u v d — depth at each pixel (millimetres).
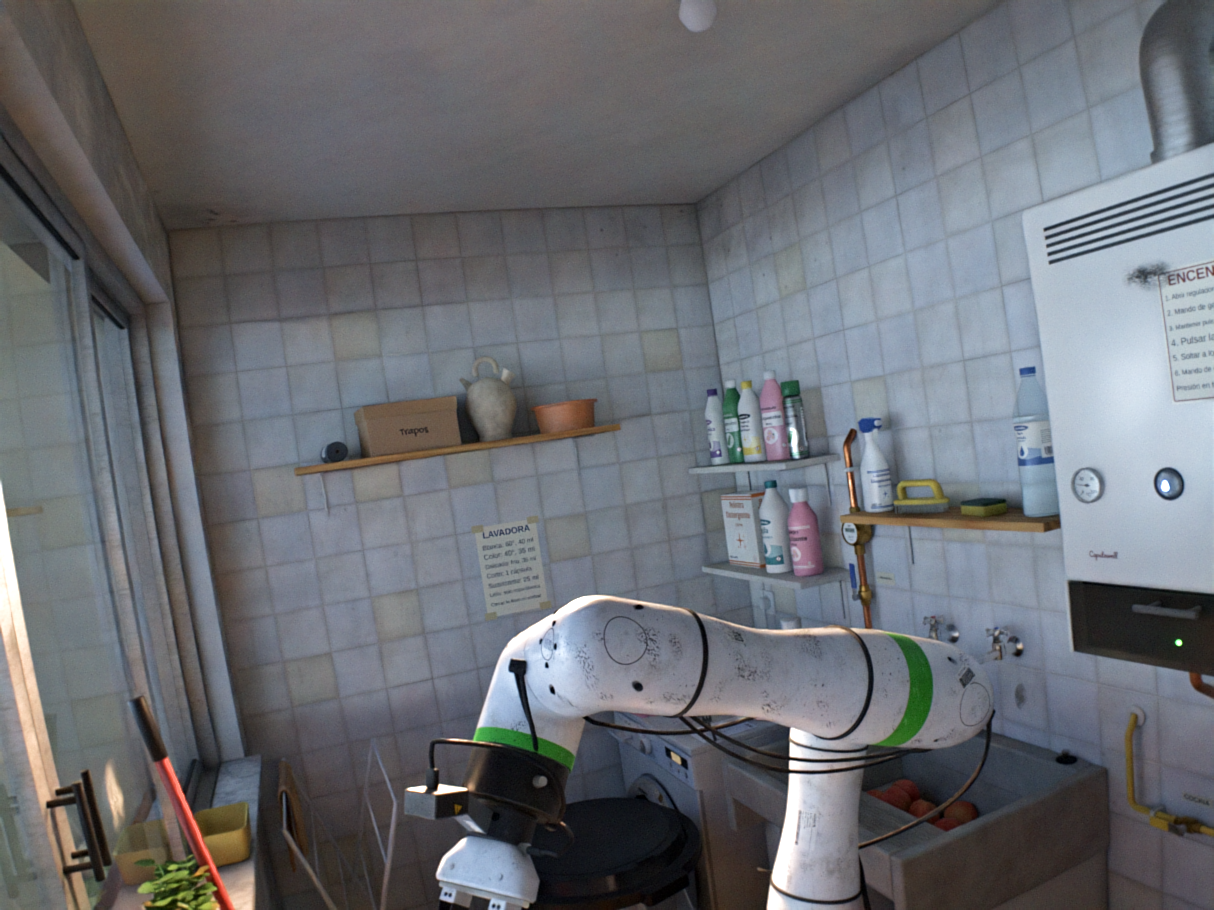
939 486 2046
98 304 1899
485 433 2644
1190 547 1201
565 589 2901
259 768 2256
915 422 2210
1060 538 1821
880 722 853
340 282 2643
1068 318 1352
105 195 1446
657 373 3040
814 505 2699
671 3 1597
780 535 2675
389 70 1704
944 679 887
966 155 1900
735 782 2148
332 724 2610
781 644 833
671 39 1755
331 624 2617
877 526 2420
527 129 2158
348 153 2122
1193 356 1155
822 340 2532
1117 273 1252
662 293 3052
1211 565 1172
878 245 2236
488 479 2809
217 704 2350
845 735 855
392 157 2204
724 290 3016
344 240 2648
